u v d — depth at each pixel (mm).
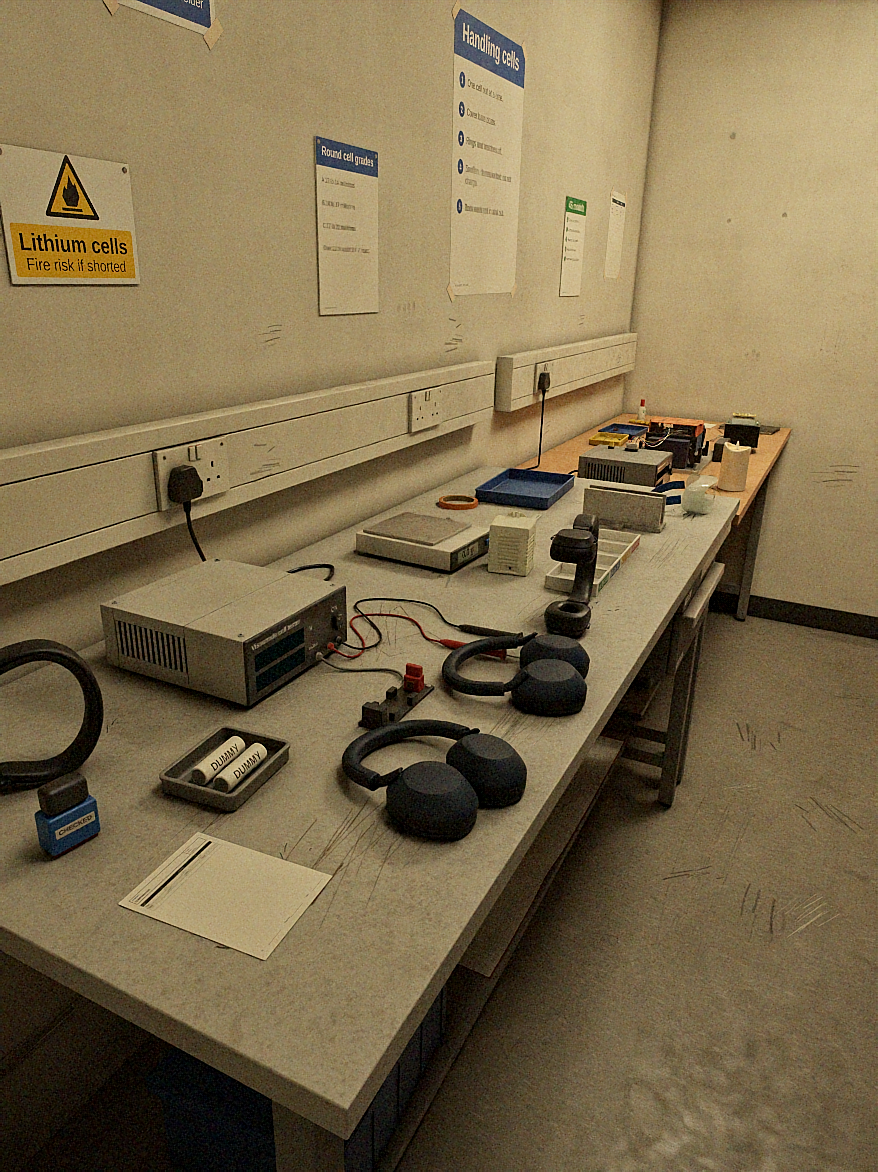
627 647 1194
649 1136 1425
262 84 1282
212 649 988
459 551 1470
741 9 2999
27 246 975
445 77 1774
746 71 3050
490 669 1117
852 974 1770
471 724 979
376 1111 1150
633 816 2276
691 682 2305
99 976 618
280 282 1405
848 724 2778
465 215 1970
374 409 1662
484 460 2343
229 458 1296
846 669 3176
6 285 964
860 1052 1590
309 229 1450
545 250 2477
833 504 3369
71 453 1029
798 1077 1537
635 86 2984
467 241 2004
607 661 1149
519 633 1190
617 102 2834
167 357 1207
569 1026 1631
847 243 3071
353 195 1544
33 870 725
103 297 1088
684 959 1799
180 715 984
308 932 664
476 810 789
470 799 782
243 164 1276
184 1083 1119
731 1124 1448
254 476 1359
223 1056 570
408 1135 1236
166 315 1191
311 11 1353
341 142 1488
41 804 729
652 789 2399
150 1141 1218
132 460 1119
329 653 1153
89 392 1095
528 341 2485
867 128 2937
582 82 2505
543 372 2466
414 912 688
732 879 2044
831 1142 1421
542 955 1801
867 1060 1574
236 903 692
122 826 785
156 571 1264
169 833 777
